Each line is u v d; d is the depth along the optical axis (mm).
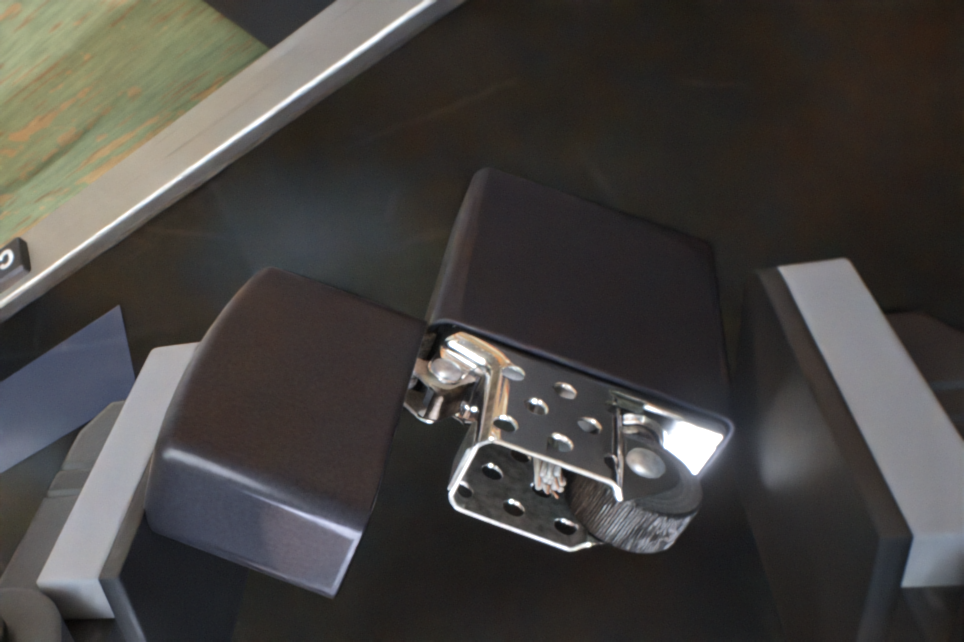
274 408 73
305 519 69
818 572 67
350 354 81
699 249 110
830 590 64
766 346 77
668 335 95
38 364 287
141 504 75
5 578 78
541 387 85
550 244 103
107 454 82
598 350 90
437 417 87
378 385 78
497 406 82
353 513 68
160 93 341
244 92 265
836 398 64
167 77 336
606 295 98
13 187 366
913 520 54
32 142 349
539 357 88
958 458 57
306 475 69
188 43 325
